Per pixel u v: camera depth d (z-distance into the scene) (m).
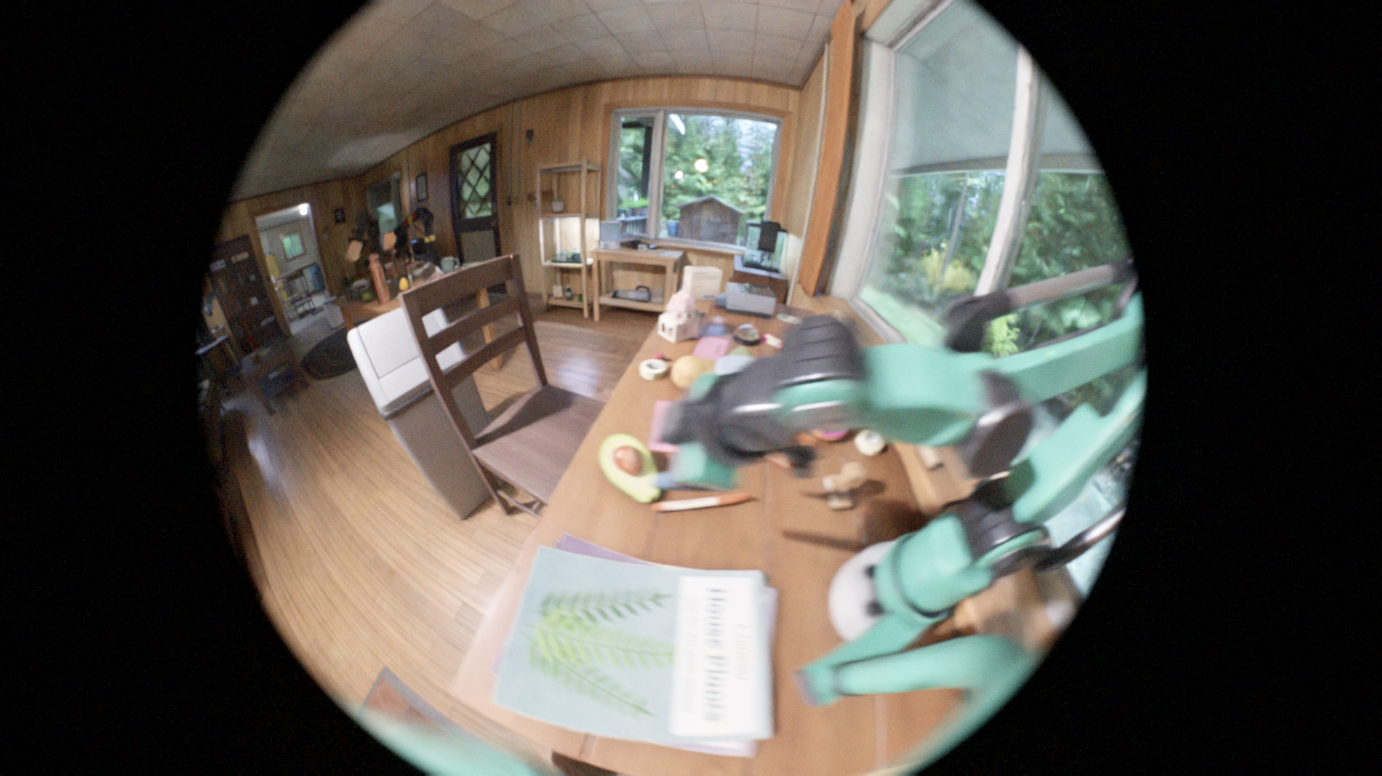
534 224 2.599
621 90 1.750
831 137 0.804
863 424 0.102
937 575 0.133
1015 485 0.102
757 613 0.228
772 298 0.946
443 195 2.527
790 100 1.558
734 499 0.365
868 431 0.105
